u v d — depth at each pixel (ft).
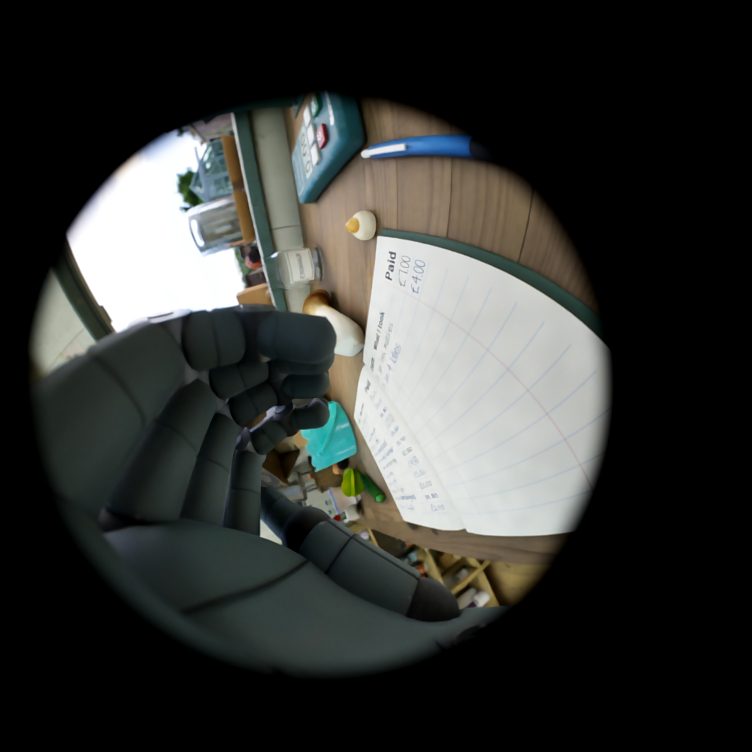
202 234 1.291
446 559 2.323
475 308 0.184
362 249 0.442
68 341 0.533
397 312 0.377
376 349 0.539
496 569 1.428
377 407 0.667
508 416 0.166
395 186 0.205
